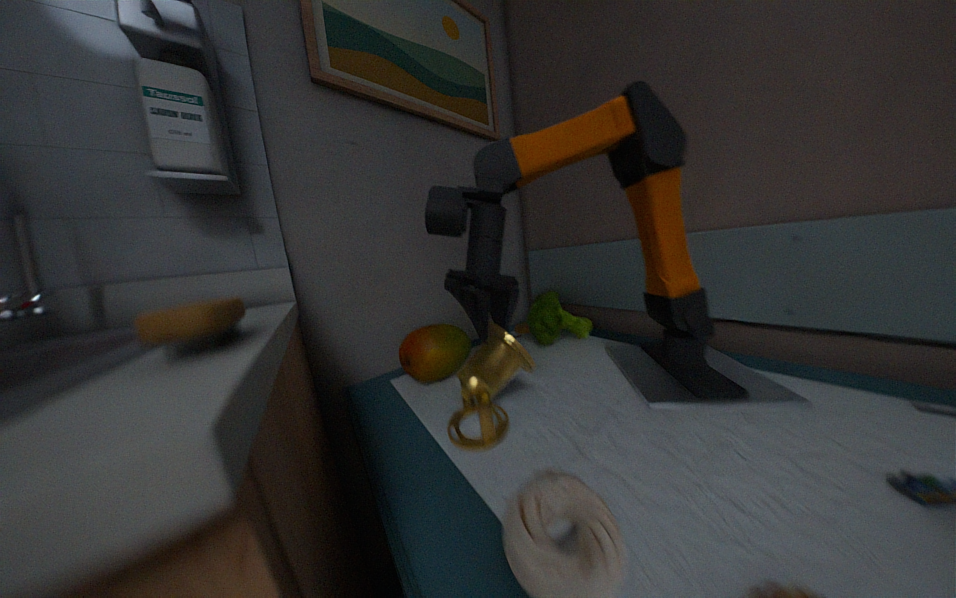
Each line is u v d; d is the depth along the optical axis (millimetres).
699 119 462
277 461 136
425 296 650
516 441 294
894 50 276
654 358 440
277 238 431
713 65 428
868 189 322
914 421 235
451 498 228
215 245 377
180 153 299
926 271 288
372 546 583
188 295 354
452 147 680
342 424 528
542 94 731
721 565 153
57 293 245
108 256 302
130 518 57
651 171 319
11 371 198
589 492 195
